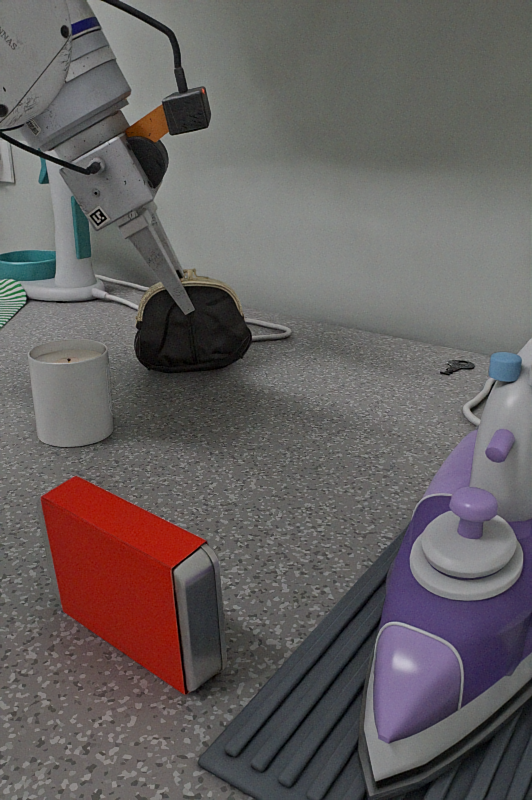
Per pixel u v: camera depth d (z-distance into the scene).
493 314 0.732
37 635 0.347
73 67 0.540
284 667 0.323
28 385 0.643
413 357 0.722
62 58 0.396
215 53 0.823
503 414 0.310
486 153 0.688
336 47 0.740
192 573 0.287
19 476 0.490
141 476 0.492
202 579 0.291
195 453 0.524
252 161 0.839
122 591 0.315
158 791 0.270
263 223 0.857
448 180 0.716
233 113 0.834
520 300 0.712
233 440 0.545
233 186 0.865
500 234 0.704
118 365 0.693
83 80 0.546
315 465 0.509
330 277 0.827
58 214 0.873
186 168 0.896
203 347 0.665
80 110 0.550
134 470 0.500
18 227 1.116
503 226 0.700
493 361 0.314
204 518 0.444
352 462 0.514
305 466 0.508
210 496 0.468
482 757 0.280
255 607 0.367
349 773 0.273
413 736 0.257
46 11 0.383
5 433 0.552
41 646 0.340
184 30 0.837
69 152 0.580
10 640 0.344
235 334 0.668
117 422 0.573
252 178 0.846
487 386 0.636
